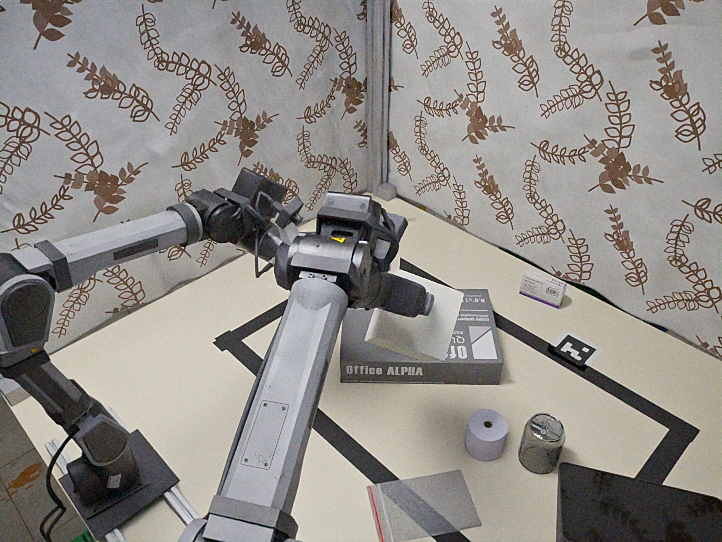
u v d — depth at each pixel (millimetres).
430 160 1516
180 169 1209
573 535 835
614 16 1026
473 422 980
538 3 1118
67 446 1013
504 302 1301
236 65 1205
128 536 888
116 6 984
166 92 1115
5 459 1926
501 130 1302
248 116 1285
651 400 1086
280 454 441
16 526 1747
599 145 1155
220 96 1199
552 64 1153
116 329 1239
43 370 721
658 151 1076
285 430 453
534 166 1289
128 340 1213
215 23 1125
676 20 966
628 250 1212
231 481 431
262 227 874
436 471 973
